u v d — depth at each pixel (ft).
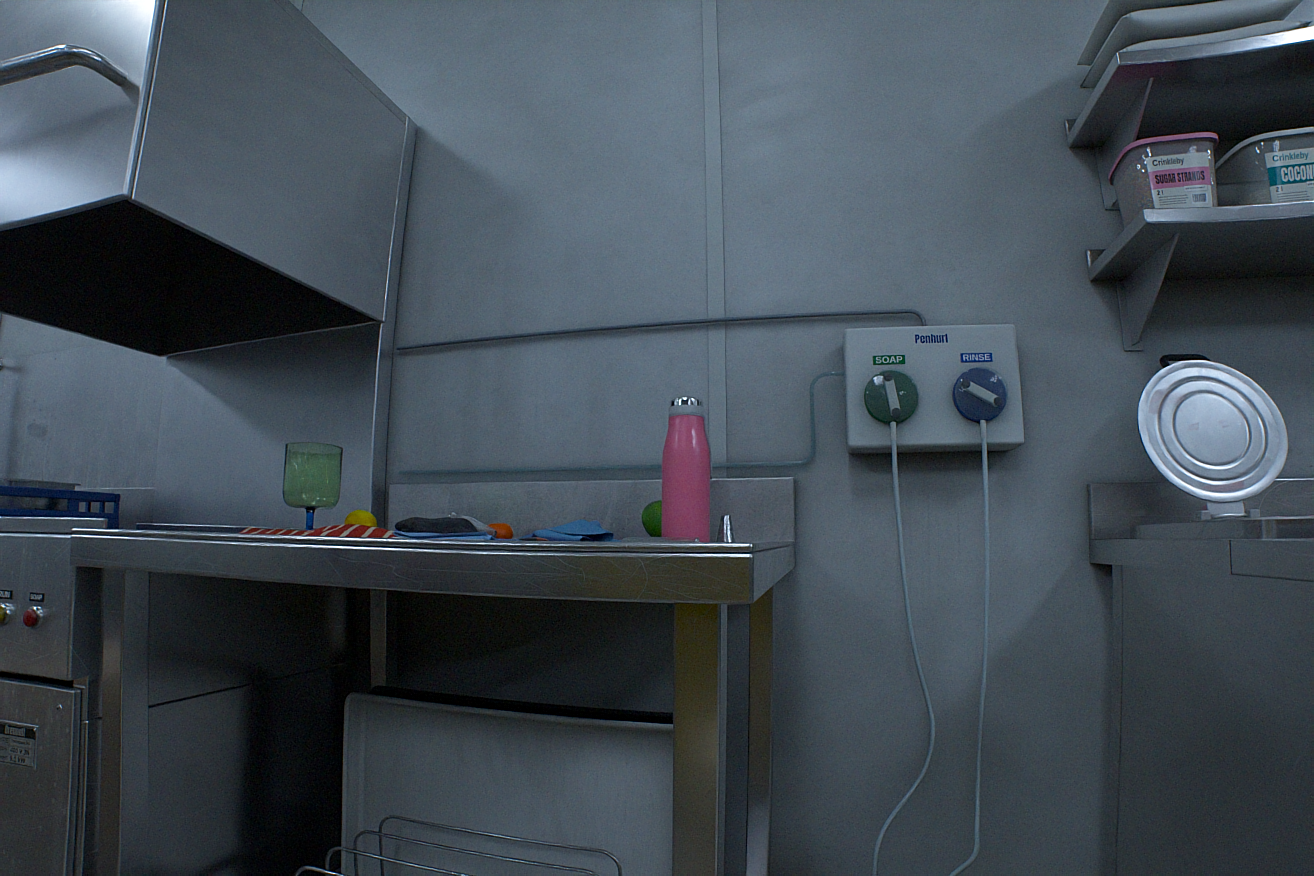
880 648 3.806
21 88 2.859
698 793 1.766
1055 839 3.436
